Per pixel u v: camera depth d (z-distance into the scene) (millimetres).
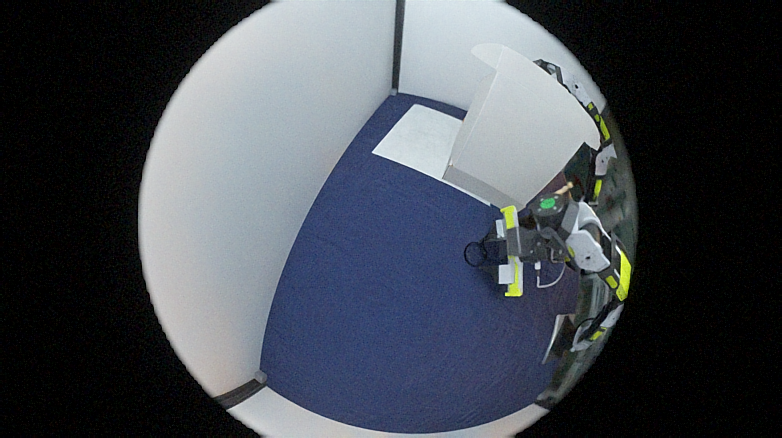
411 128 492
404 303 300
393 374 236
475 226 367
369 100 446
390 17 217
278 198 249
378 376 233
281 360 224
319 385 210
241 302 183
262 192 205
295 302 287
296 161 263
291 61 126
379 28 231
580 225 127
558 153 176
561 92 84
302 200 327
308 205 358
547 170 220
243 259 189
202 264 105
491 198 375
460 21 187
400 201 384
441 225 365
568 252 110
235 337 150
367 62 308
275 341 243
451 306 297
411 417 176
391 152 443
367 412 183
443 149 459
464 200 393
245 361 156
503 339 258
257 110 131
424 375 235
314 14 70
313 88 207
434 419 167
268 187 216
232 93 79
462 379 223
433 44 336
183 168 59
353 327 277
